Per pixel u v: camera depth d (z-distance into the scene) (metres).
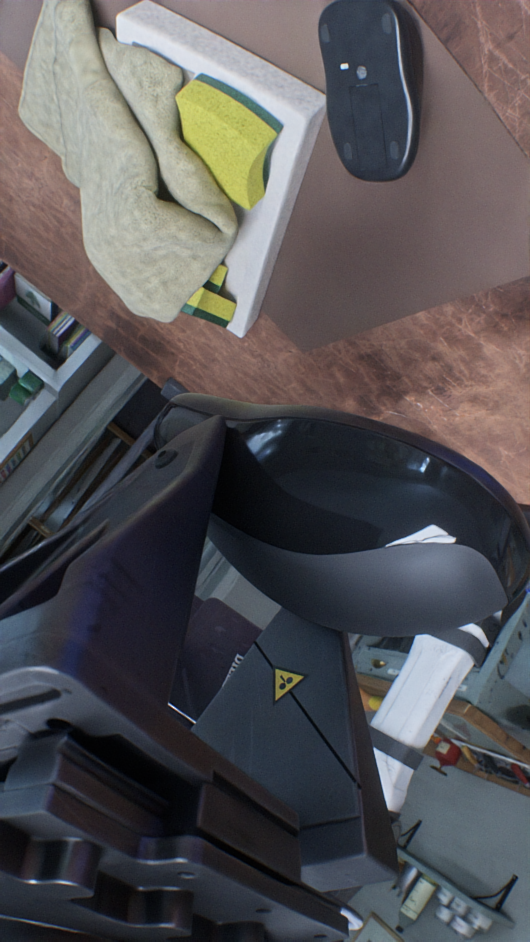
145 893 0.075
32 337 2.599
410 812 2.399
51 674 0.063
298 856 0.091
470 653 0.557
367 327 0.547
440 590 0.110
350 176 0.412
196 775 0.076
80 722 0.069
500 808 2.022
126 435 4.718
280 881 0.086
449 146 0.345
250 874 0.075
